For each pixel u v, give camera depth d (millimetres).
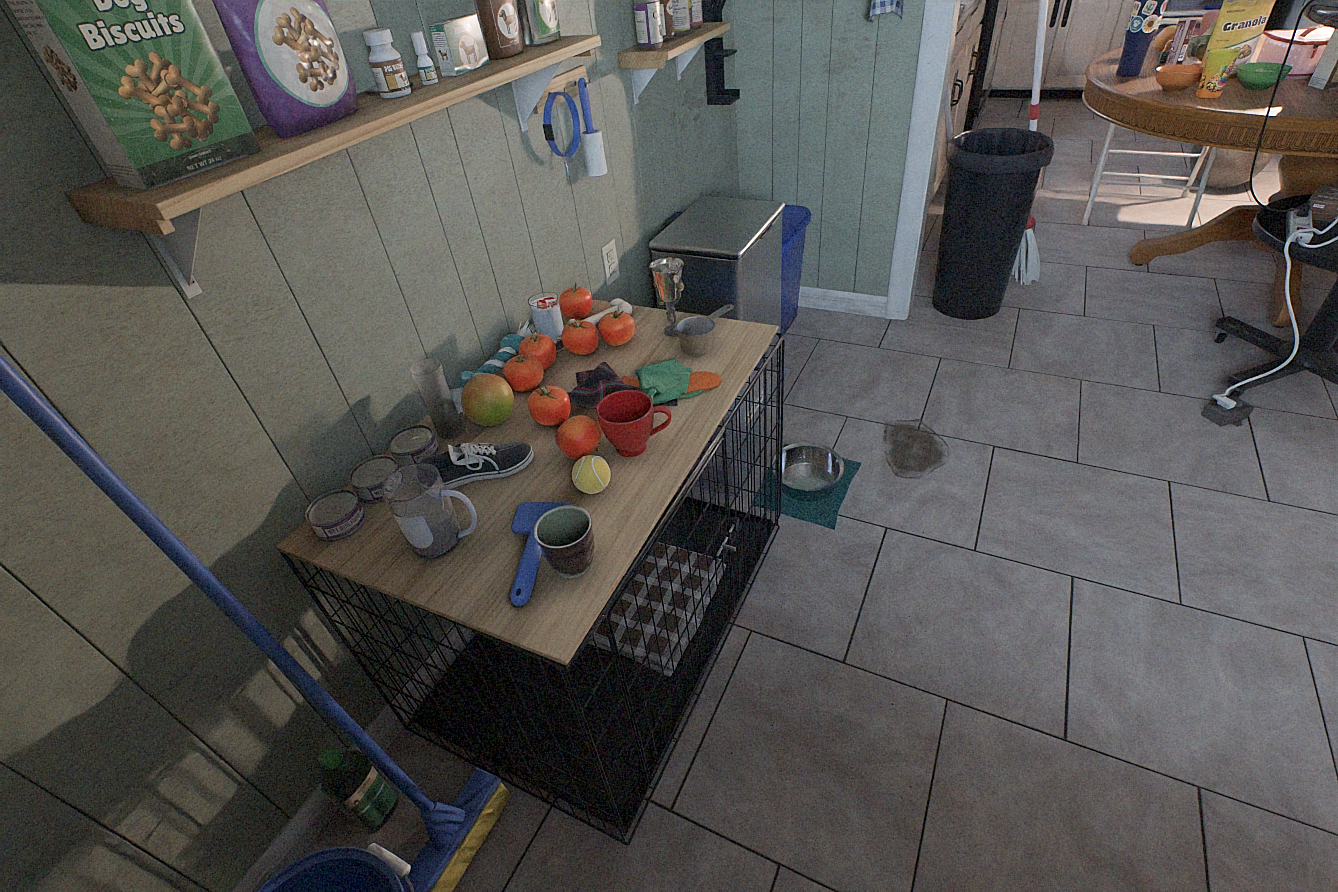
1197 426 2058
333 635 1309
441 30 1094
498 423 1289
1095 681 1464
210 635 1080
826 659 1567
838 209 2554
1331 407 2066
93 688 940
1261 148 1996
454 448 1154
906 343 2570
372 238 1191
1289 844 1197
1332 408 2062
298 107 889
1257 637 1507
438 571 1029
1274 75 2074
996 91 5020
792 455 2063
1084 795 1291
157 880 1090
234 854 1213
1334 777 1273
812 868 1239
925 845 1251
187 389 966
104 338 861
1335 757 1300
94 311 845
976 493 1930
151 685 1012
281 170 830
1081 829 1247
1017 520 1838
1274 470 1889
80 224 813
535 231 1595
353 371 1216
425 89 1072
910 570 1742
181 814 1103
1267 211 2041
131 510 830
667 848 1289
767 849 1271
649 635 1633
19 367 793
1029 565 1720
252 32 826
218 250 962
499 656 1646
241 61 842
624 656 1612
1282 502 1797
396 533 1103
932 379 2375
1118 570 1680
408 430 1265
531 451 1198
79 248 817
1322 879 1153
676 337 1504
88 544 896
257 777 1222
